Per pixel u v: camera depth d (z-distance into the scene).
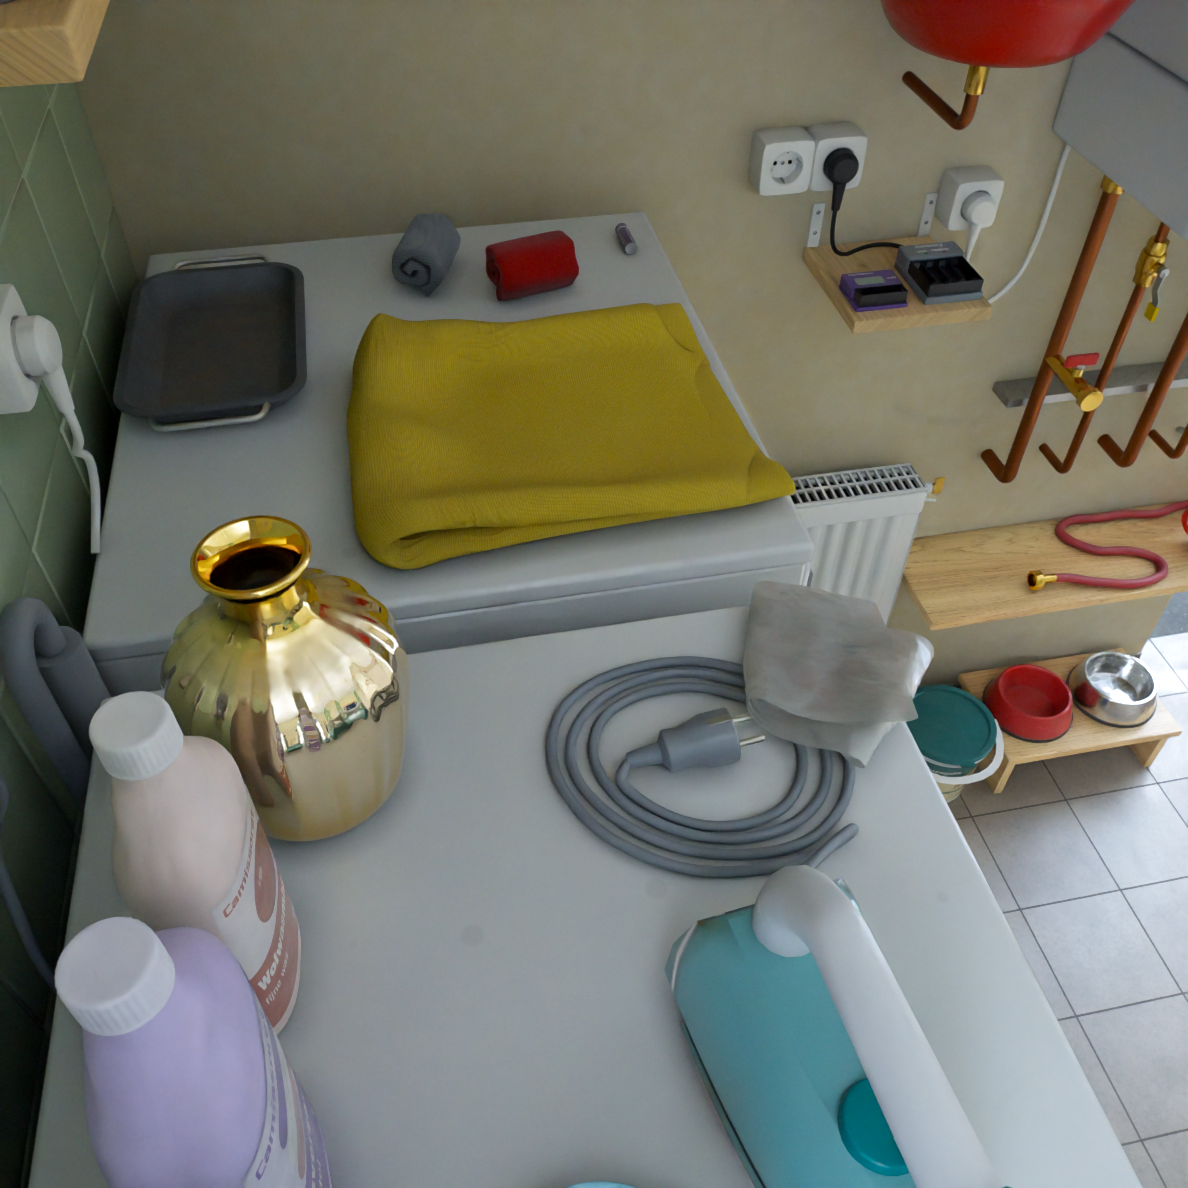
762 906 0.536
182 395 1.004
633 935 0.632
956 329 1.570
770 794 0.702
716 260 1.410
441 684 0.765
